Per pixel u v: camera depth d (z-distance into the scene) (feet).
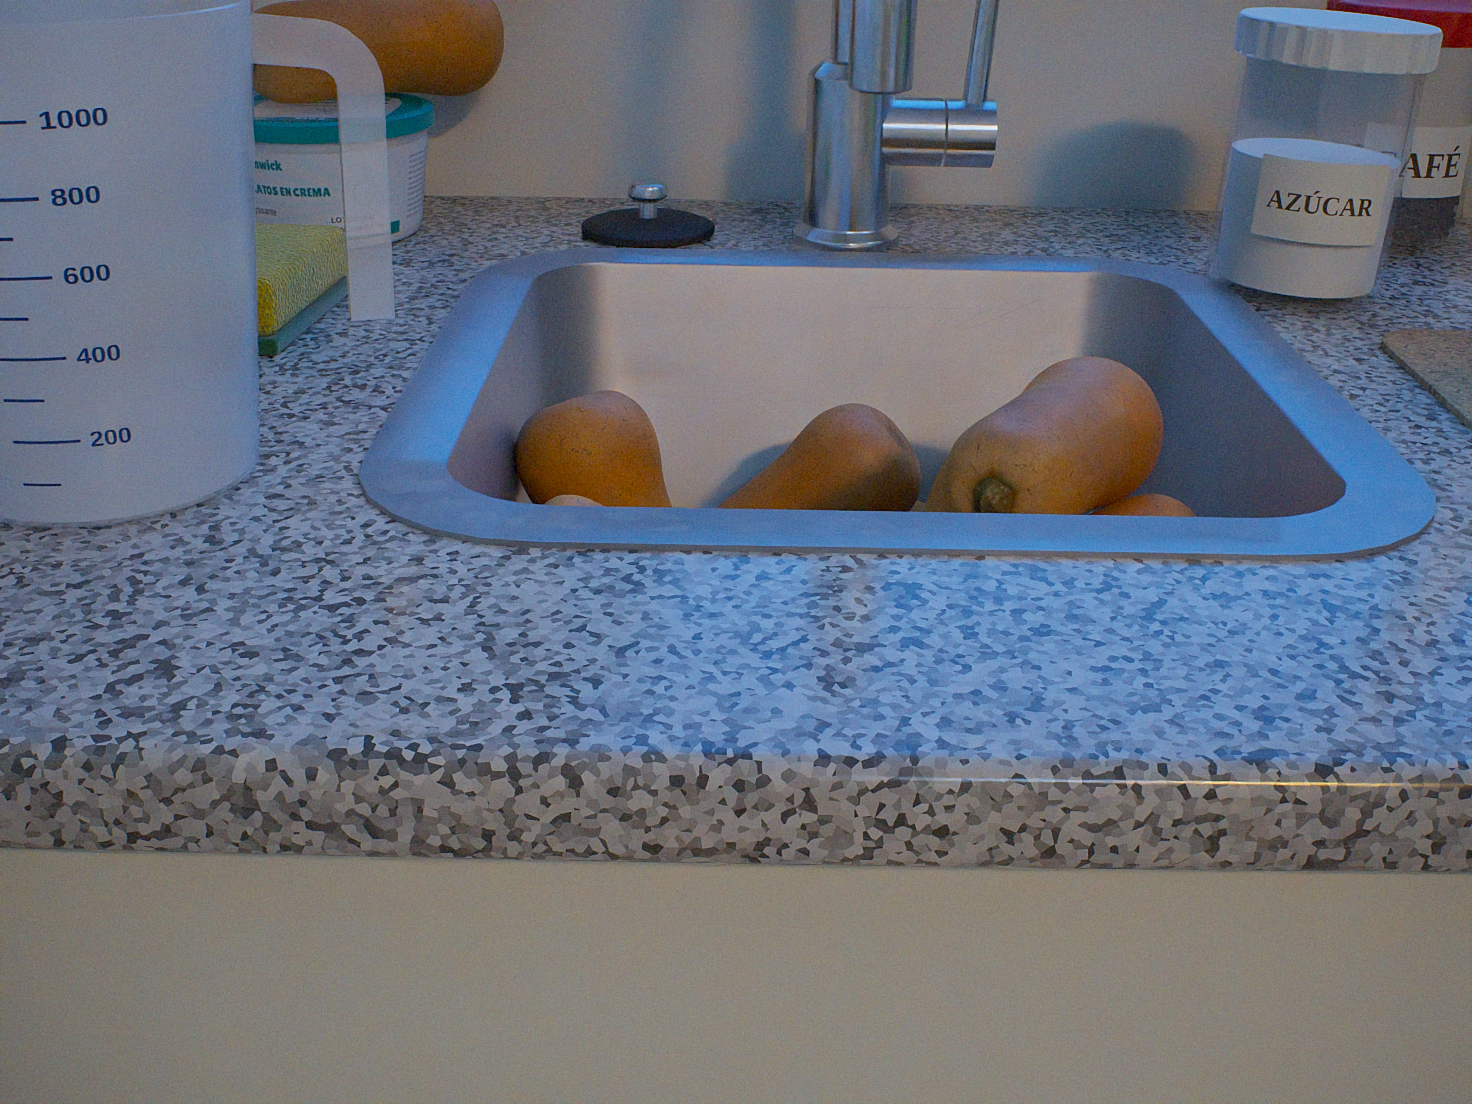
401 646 1.343
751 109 2.904
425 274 2.421
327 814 1.203
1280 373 2.037
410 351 2.075
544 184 2.963
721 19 2.838
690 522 1.572
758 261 2.497
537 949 1.357
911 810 1.199
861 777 1.192
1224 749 1.216
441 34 2.601
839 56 2.506
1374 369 2.082
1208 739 1.229
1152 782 1.193
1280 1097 1.425
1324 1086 1.420
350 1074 1.417
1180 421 2.310
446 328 2.147
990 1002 1.379
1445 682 1.317
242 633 1.359
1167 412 2.378
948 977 1.368
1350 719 1.259
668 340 2.520
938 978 1.368
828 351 2.526
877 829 1.206
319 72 2.525
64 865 1.323
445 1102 1.430
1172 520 1.598
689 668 1.318
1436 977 1.368
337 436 1.790
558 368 2.477
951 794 1.193
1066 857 1.217
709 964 1.363
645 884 1.328
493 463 1.976
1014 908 1.337
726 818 1.202
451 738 1.212
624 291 2.494
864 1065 1.409
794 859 1.220
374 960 1.363
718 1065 1.410
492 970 1.366
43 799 1.199
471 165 2.948
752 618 1.402
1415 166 2.583
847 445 2.203
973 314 2.505
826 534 1.552
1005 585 1.471
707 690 1.285
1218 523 1.594
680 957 1.360
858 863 1.224
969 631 1.386
